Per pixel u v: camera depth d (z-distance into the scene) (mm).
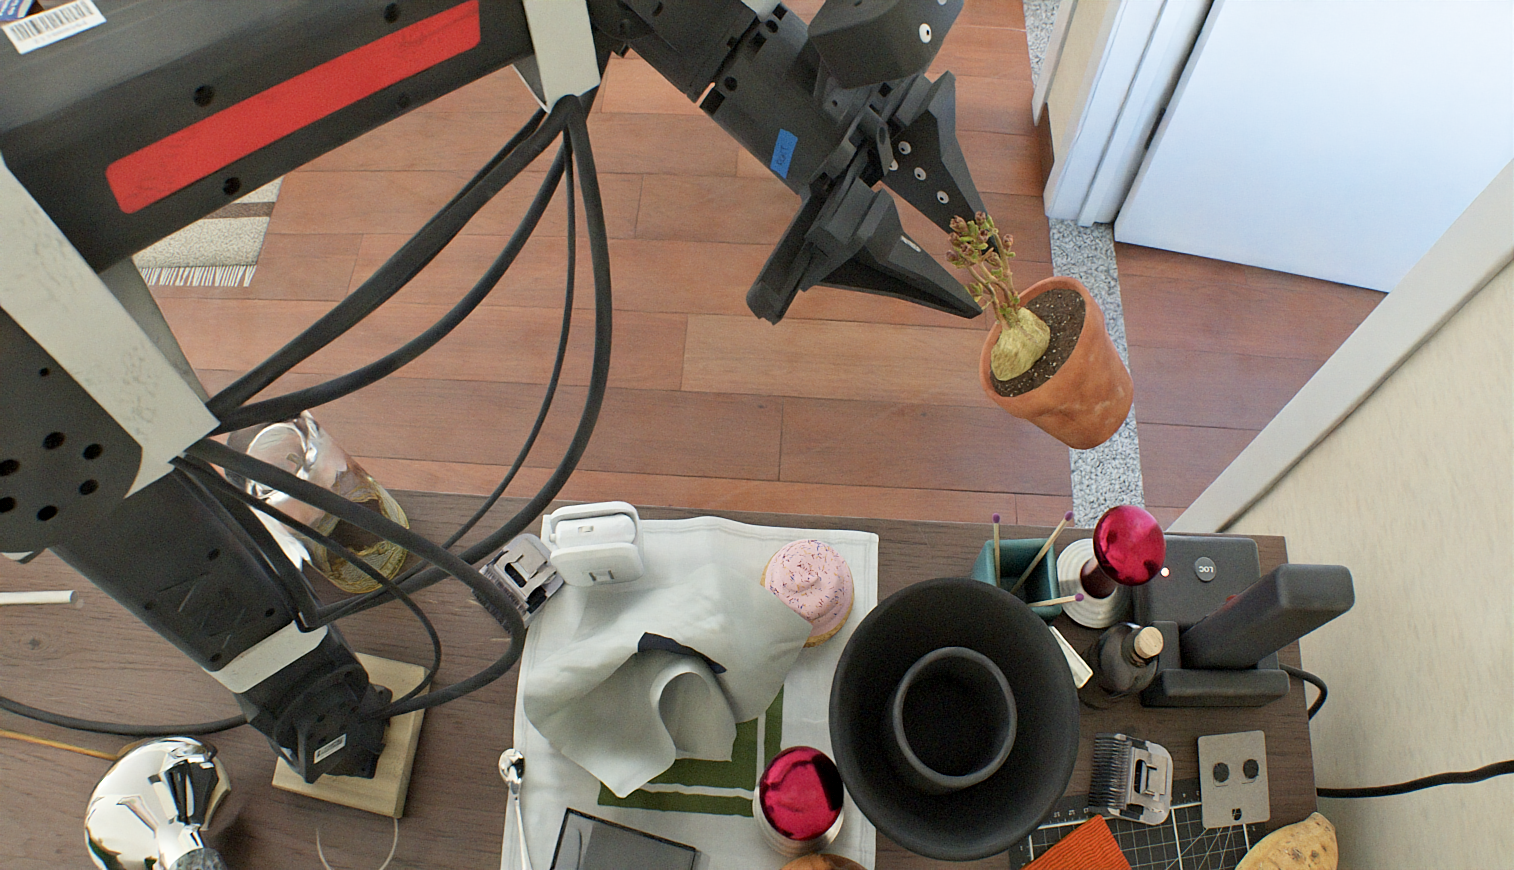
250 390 274
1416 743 603
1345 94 1308
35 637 599
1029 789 499
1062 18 1613
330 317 288
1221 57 1302
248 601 373
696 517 646
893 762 521
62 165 206
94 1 224
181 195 238
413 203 1733
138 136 218
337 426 1548
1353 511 707
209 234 1701
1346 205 1509
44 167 203
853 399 1581
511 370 1594
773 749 585
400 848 556
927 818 511
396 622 613
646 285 1663
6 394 214
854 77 345
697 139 1796
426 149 1786
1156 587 601
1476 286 555
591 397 392
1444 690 577
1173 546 612
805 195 407
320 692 458
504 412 1563
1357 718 680
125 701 584
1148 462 1544
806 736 589
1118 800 562
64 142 204
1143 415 1578
